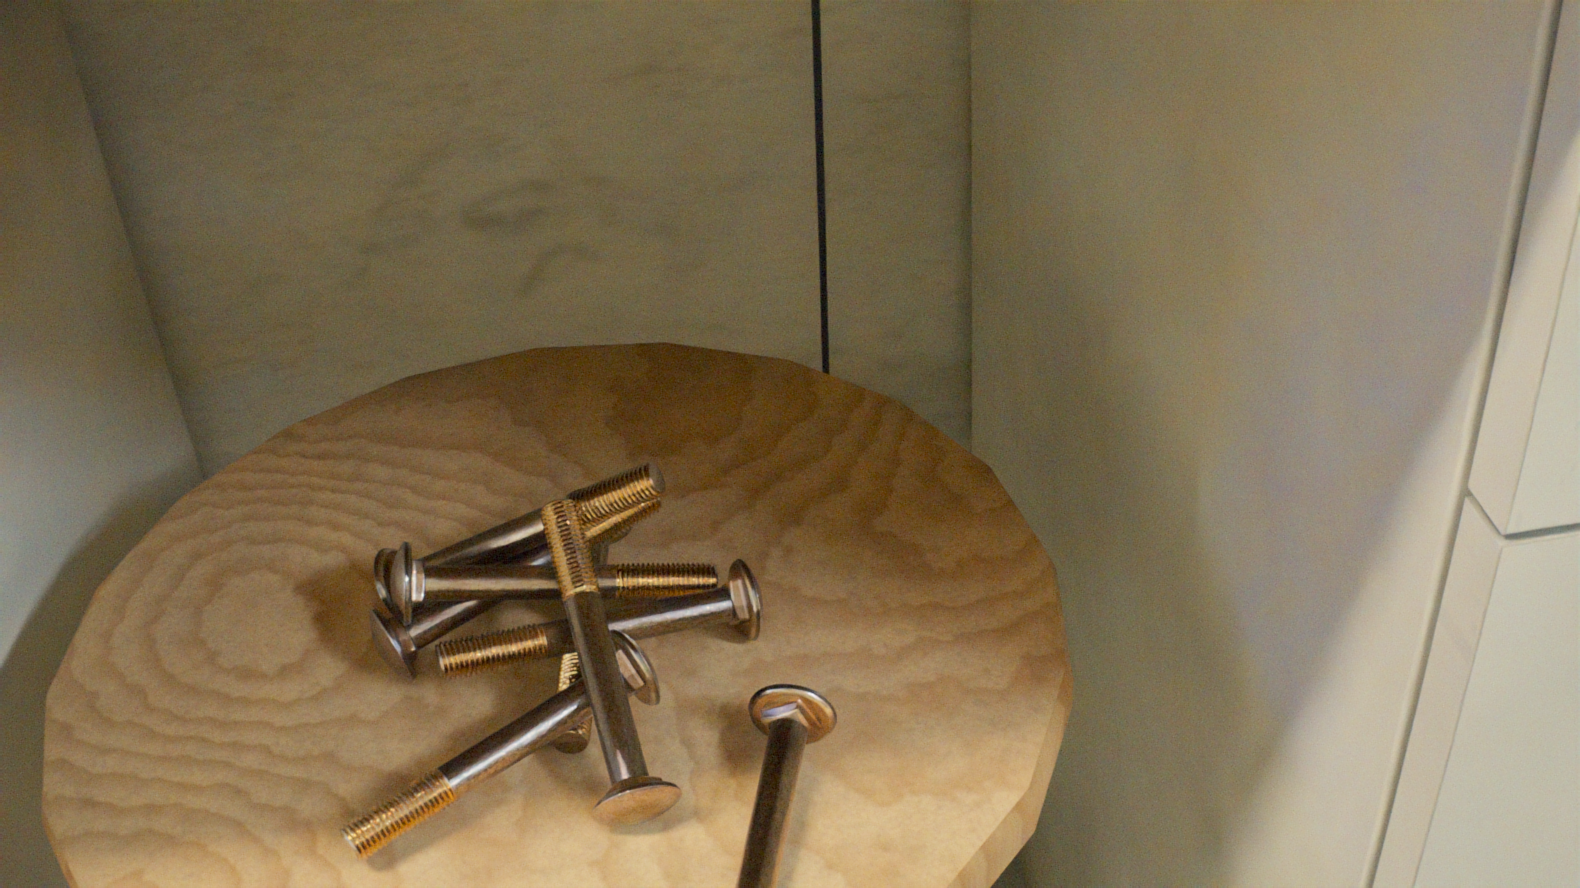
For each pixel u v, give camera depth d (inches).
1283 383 19.68
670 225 37.65
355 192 36.05
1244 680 22.48
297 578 22.50
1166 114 22.51
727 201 37.50
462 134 35.64
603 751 18.71
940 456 23.77
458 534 23.03
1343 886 19.70
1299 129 18.10
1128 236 25.09
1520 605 15.50
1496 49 13.64
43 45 29.61
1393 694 17.62
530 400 25.40
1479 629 15.64
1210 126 20.88
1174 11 21.55
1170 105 22.29
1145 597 26.83
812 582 21.87
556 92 35.39
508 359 26.30
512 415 25.13
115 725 20.49
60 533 27.76
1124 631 28.38
